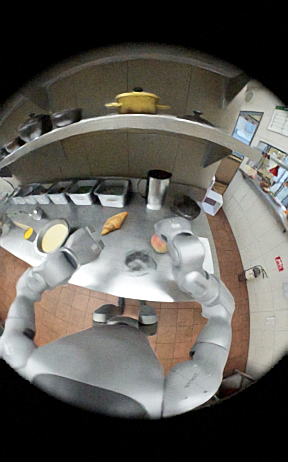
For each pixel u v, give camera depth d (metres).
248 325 0.677
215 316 0.152
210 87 0.139
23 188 0.594
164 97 0.224
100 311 0.408
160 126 0.180
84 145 0.421
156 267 0.388
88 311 0.873
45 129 0.218
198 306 0.938
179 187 0.571
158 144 0.410
